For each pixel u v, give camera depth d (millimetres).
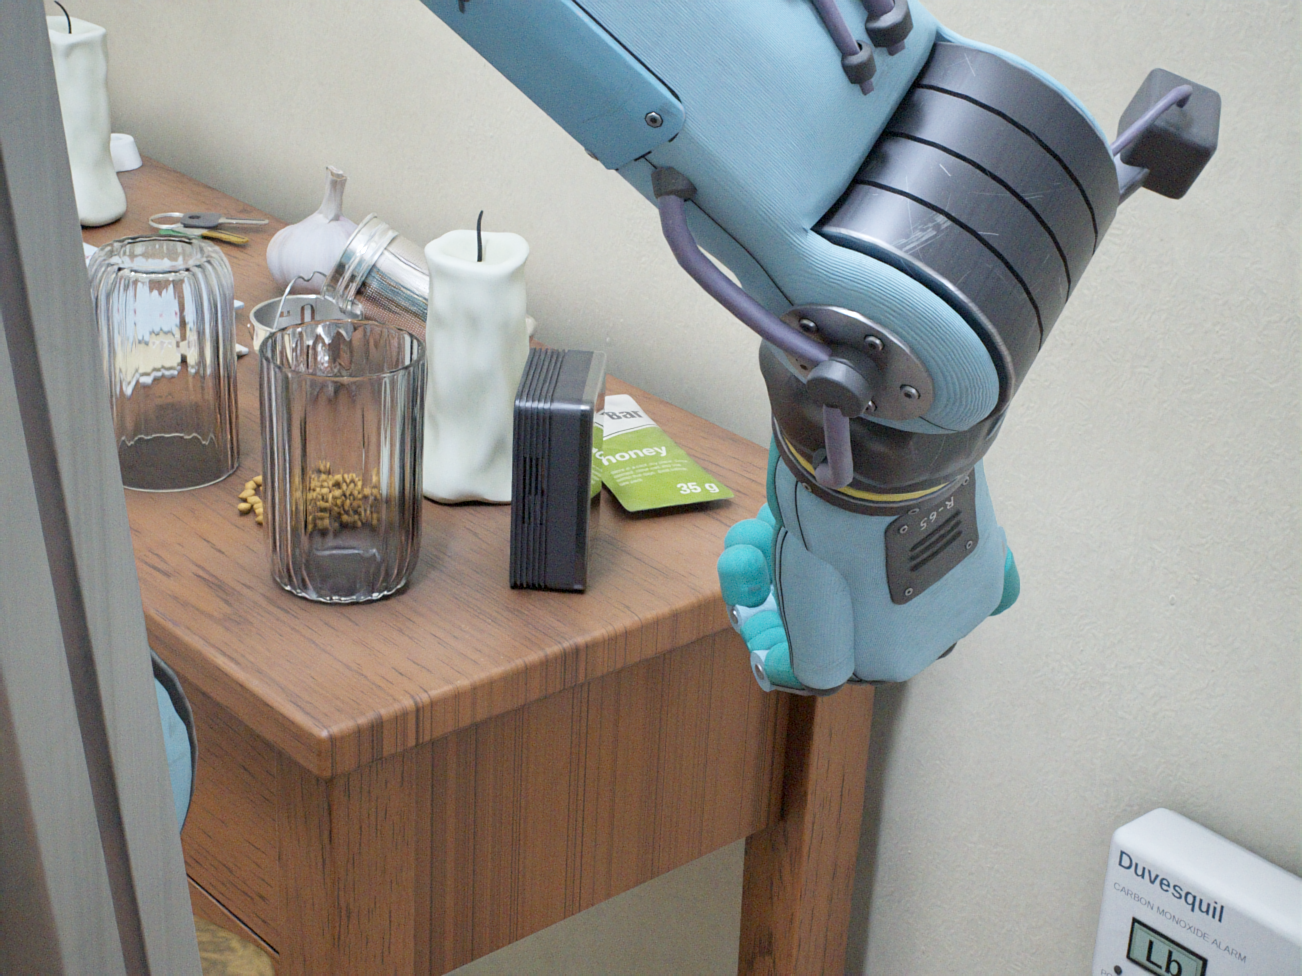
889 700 1112
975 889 1098
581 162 1190
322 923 906
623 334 1198
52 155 388
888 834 1136
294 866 912
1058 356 979
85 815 439
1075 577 1002
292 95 1382
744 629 750
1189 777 981
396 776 895
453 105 1262
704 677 1022
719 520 1026
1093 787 1023
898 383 549
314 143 1376
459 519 1016
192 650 907
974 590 710
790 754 1078
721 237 544
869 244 527
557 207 1214
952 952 1121
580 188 1196
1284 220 878
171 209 1392
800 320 548
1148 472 957
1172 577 961
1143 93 637
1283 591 920
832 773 1082
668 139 521
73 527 416
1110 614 992
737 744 1054
